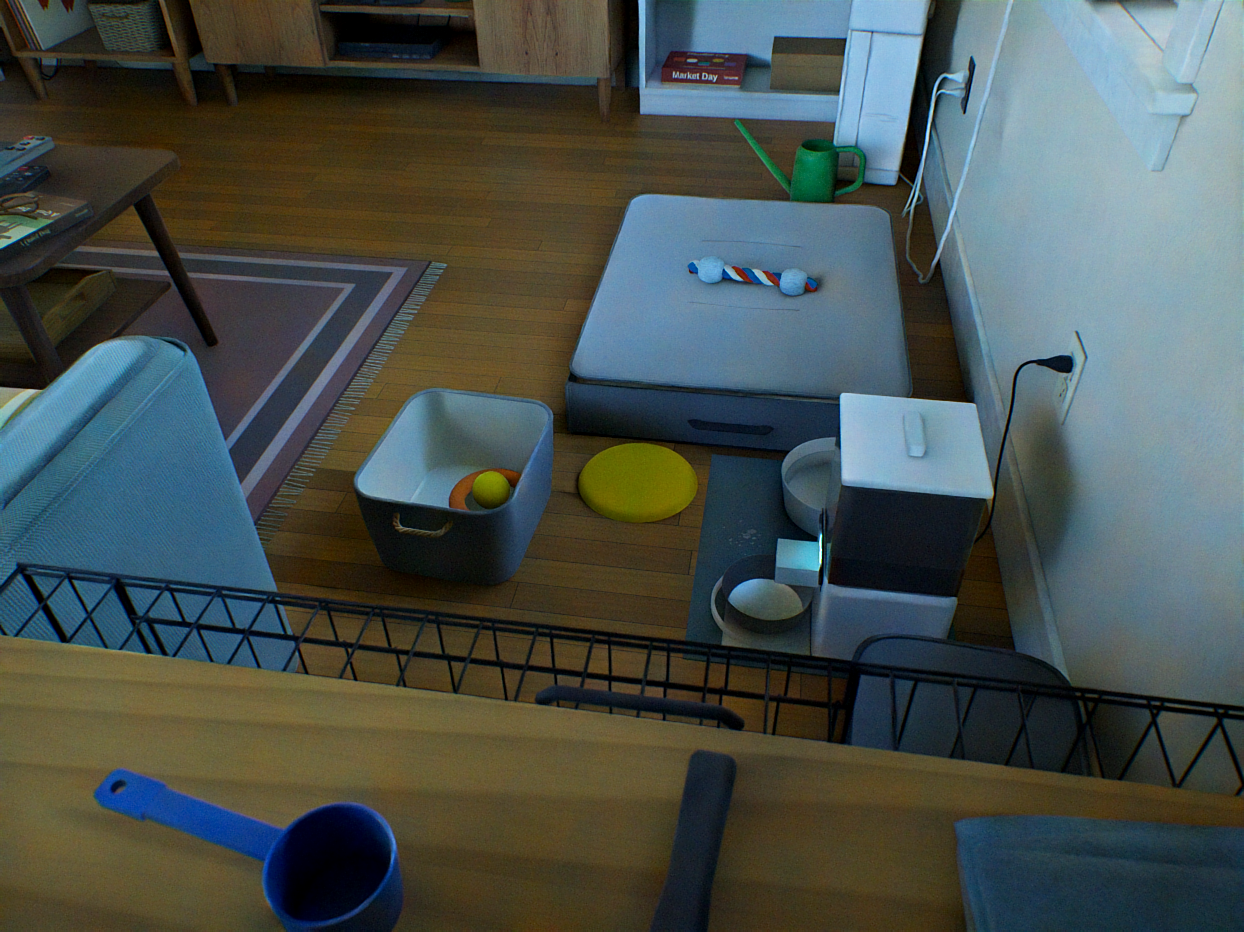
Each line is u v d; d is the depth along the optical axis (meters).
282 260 2.411
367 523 1.511
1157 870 0.436
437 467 1.763
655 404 1.768
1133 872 0.435
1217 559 0.873
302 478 1.758
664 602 1.507
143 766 0.531
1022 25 1.804
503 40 2.991
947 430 1.244
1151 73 1.050
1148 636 1.003
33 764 0.534
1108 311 1.210
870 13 2.438
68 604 0.846
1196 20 0.988
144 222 1.896
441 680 1.397
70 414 0.894
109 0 3.304
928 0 2.386
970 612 1.480
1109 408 1.175
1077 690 0.581
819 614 1.339
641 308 1.911
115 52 3.258
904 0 2.396
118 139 3.094
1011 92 1.841
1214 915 0.420
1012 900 0.429
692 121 3.130
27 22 3.242
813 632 1.385
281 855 0.451
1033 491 1.455
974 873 0.453
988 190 1.959
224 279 2.339
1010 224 1.751
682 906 0.447
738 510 1.665
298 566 1.582
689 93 3.110
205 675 0.579
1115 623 1.093
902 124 2.580
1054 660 1.245
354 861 0.482
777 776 0.520
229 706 0.562
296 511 1.688
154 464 0.950
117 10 3.176
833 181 2.535
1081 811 0.501
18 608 0.788
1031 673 1.019
